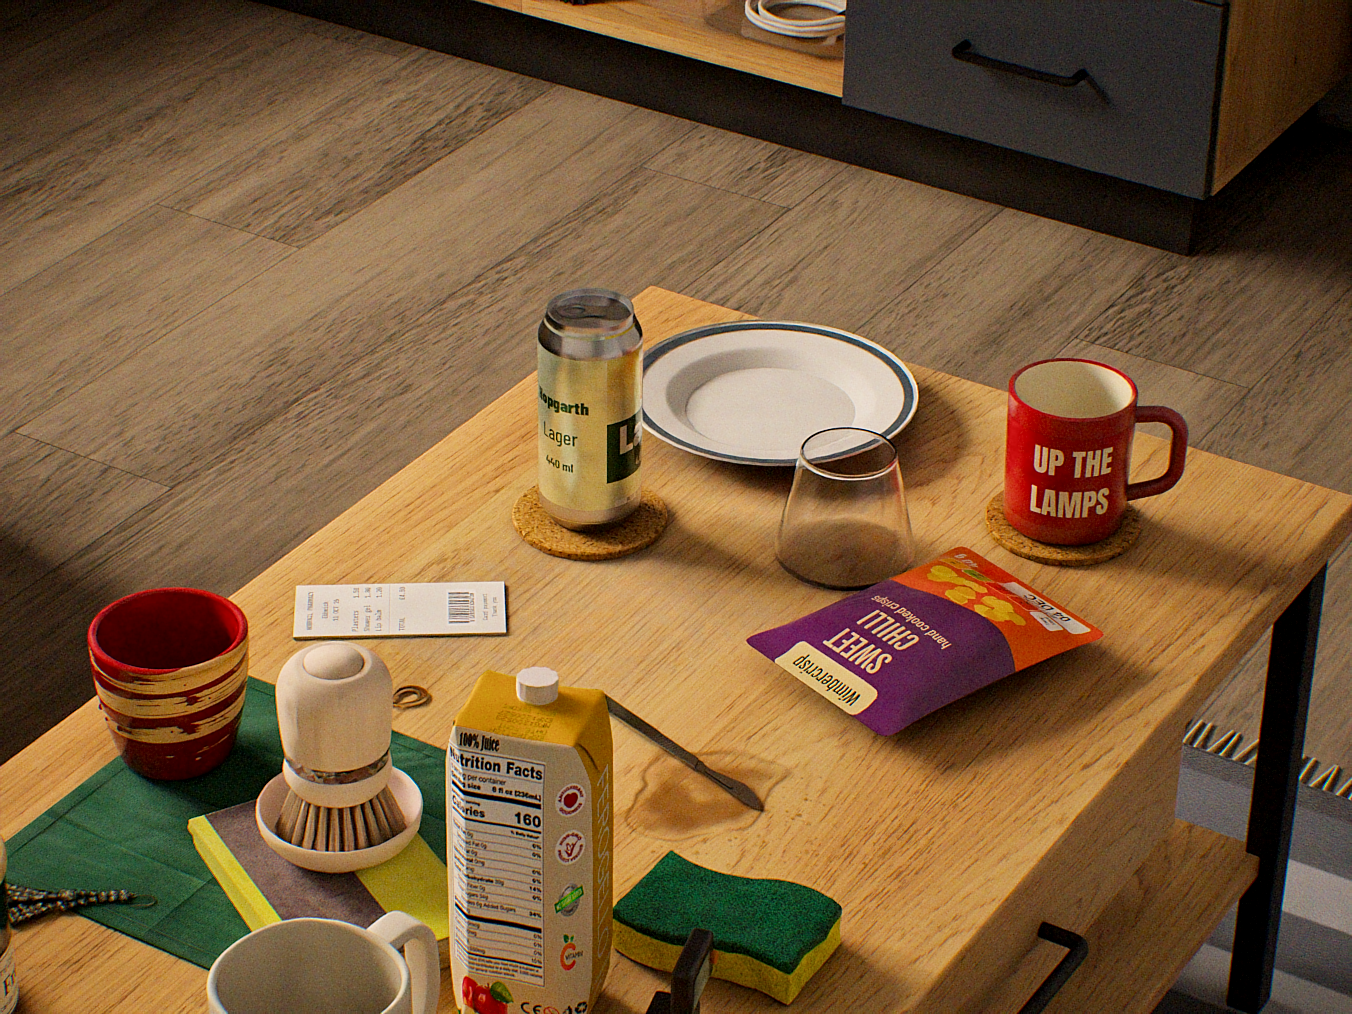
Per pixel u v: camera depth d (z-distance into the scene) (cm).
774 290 345.9
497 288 345.4
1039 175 358.3
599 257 351.4
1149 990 231.1
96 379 328.7
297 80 386.8
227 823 195.0
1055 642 211.1
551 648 214.0
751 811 200.0
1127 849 213.1
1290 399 328.7
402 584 219.5
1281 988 253.2
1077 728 207.5
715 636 215.4
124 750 200.4
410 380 329.3
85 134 374.3
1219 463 234.2
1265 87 346.9
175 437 319.7
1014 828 198.9
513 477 231.3
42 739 205.0
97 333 336.4
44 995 185.0
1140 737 206.8
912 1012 185.2
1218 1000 252.0
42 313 339.7
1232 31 334.2
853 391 240.2
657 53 377.4
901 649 208.0
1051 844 197.7
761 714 208.3
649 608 218.0
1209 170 340.3
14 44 394.2
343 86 385.6
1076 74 340.7
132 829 197.4
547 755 172.5
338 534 224.9
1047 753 205.3
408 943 175.4
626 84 381.5
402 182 365.3
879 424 234.6
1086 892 208.6
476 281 346.6
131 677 196.0
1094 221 357.3
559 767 172.5
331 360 332.4
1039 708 209.2
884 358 241.9
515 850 175.5
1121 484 222.8
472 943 179.3
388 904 189.1
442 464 232.6
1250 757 278.9
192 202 360.7
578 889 176.7
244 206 360.1
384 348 334.6
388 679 188.5
